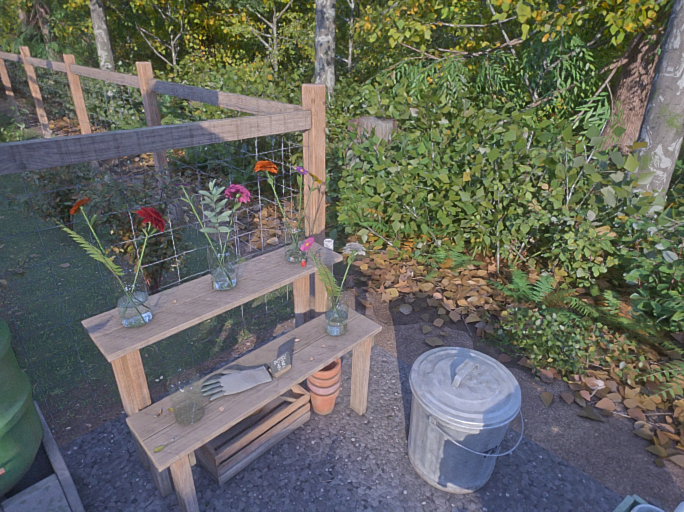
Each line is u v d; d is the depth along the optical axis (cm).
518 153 332.5
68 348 229.0
